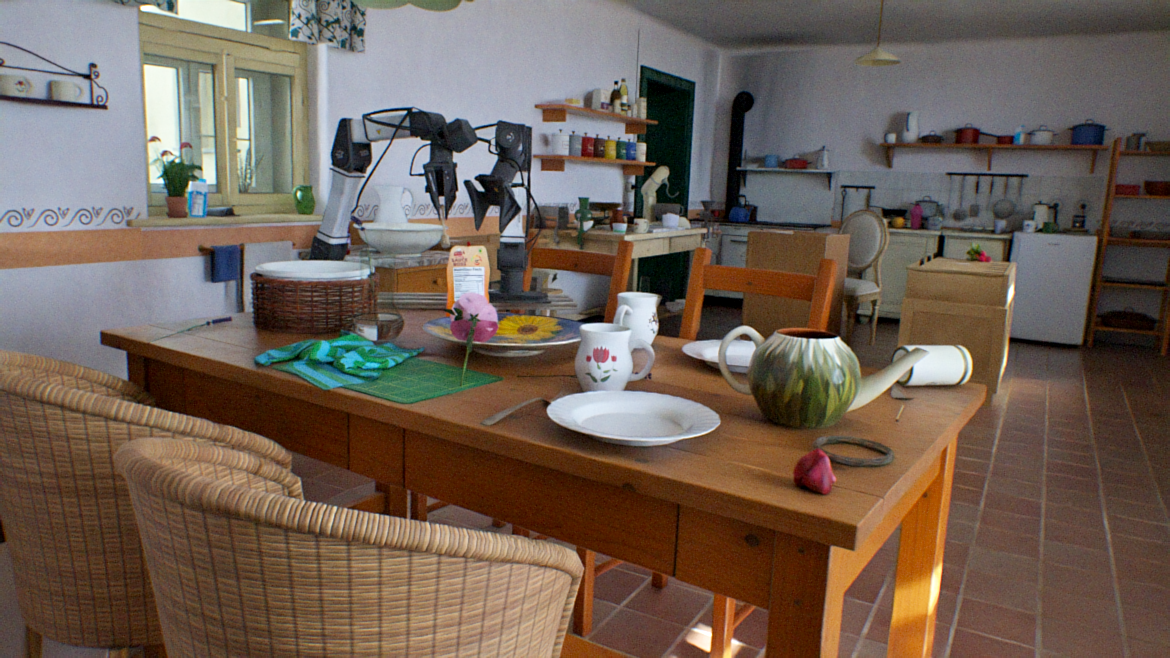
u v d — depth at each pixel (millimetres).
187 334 1778
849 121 7455
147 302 3145
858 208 7509
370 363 1506
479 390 1406
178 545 855
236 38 3481
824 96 7531
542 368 1585
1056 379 5245
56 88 2714
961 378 1551
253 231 3525
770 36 7108
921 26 6434
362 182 4048
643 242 5392
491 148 4933
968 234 6602
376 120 1989
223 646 869
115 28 2920
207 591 854
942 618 2248
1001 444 3835
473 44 4671
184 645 910
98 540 1276
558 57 5459
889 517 1244
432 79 4404
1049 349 6265
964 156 7041
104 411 1204
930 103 7114
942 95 7061
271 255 3530
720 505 992
